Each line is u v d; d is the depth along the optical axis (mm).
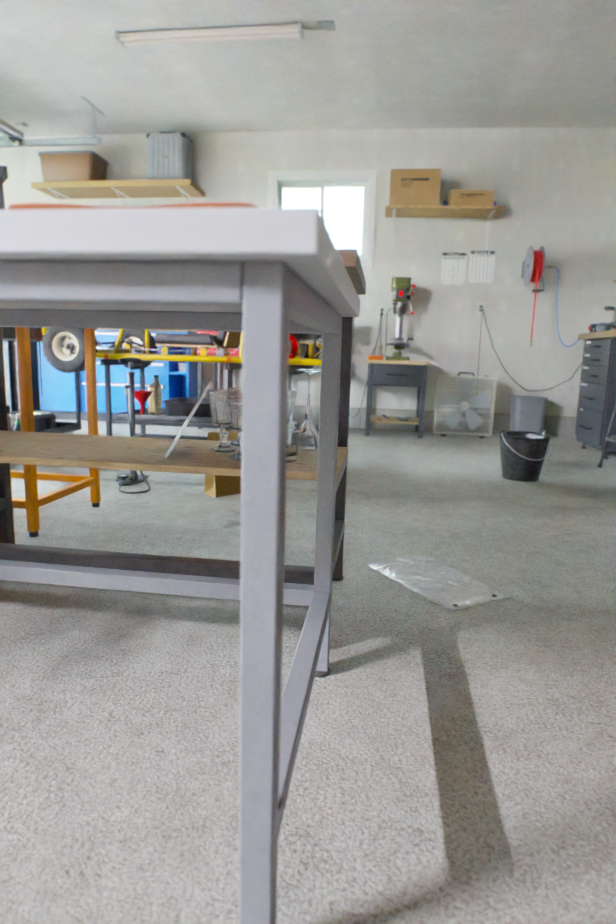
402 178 4901
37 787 910
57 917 697
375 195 5248
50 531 2197
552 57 3811
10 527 1933
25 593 1636
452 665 1322
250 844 599
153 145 5168
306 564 1937
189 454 1524
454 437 5185
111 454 1490
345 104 4673
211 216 463
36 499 2114
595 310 5192
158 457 1468
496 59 3871
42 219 481
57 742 1018
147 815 863
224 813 873
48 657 1300
